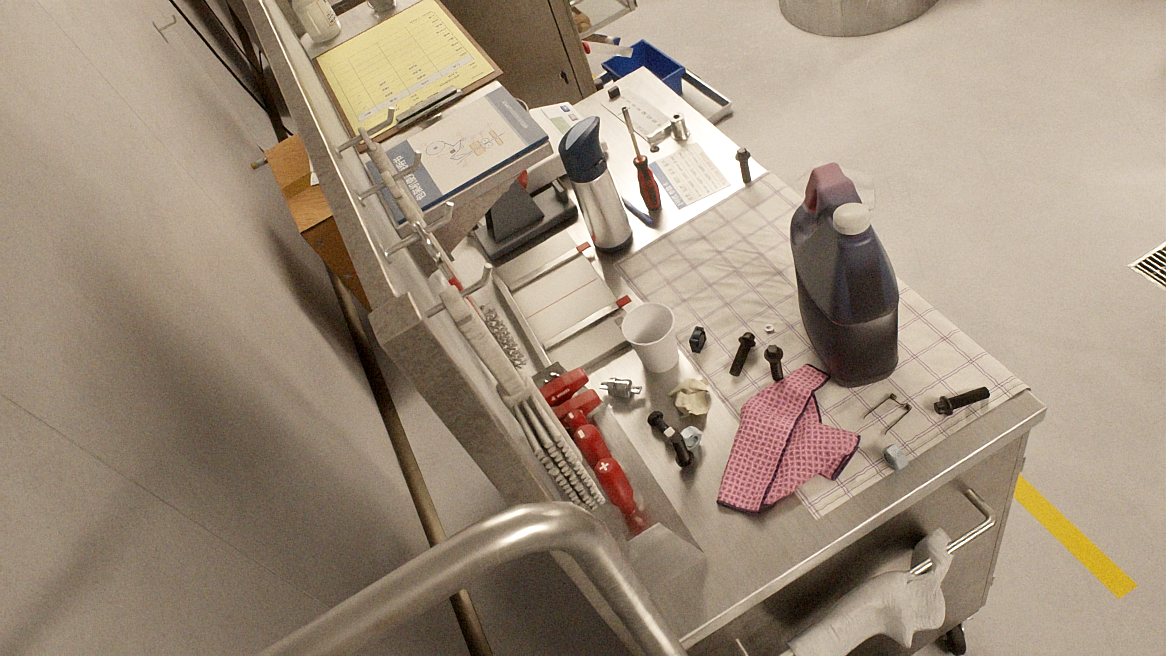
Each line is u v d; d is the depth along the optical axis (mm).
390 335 479
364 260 530
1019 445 1085
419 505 2225
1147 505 1715
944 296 2178
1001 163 2407
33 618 679
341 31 1323
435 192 967
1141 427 1818
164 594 876
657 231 1414
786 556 998
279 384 1670
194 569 961
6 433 778
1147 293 2015
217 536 1061
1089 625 1609
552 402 1029
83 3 1877
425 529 2159
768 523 1030
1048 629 1626
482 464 593
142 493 947
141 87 1946
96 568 793
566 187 1560
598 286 1353
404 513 2051
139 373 1108
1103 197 2229
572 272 1391
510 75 2285
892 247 2330
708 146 1515
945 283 2203
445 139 1031
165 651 822
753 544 1019
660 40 3330
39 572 716
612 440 1167
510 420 1009
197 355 1340
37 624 680
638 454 1141
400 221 954
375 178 1022
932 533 1078
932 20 2909
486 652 1929
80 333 1018
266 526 1221
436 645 1689
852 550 1048
